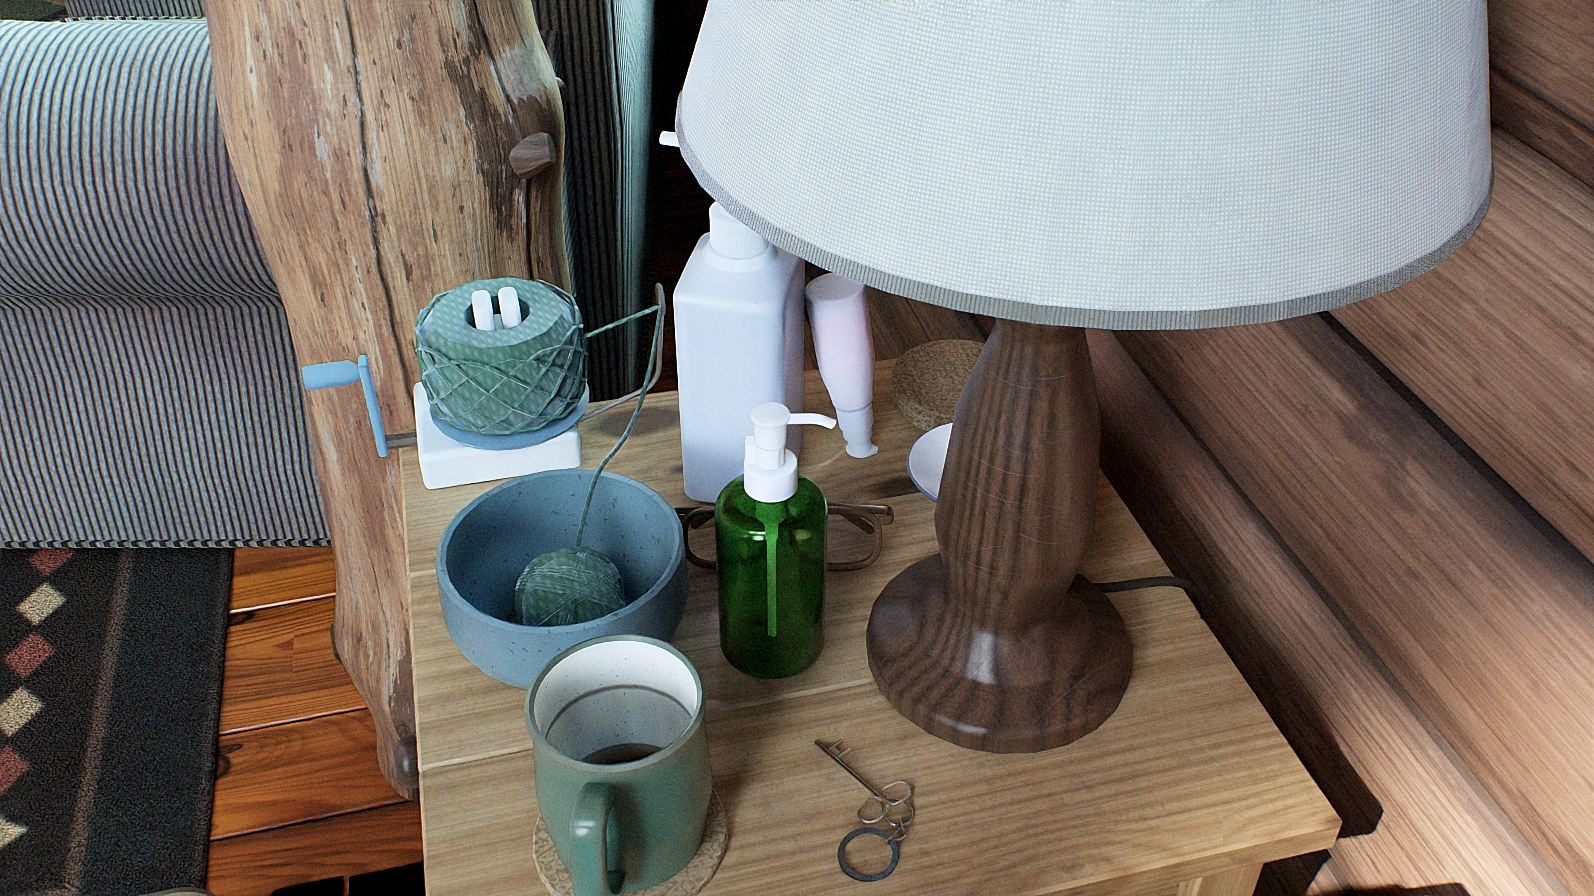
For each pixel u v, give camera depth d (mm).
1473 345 637
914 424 961
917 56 449
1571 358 585
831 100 472
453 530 760
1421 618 701
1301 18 431
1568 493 600
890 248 472
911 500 900
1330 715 813
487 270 1077
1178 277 454
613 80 1398
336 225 1016
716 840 687
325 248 1032
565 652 652
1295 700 841
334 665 1591
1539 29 568
